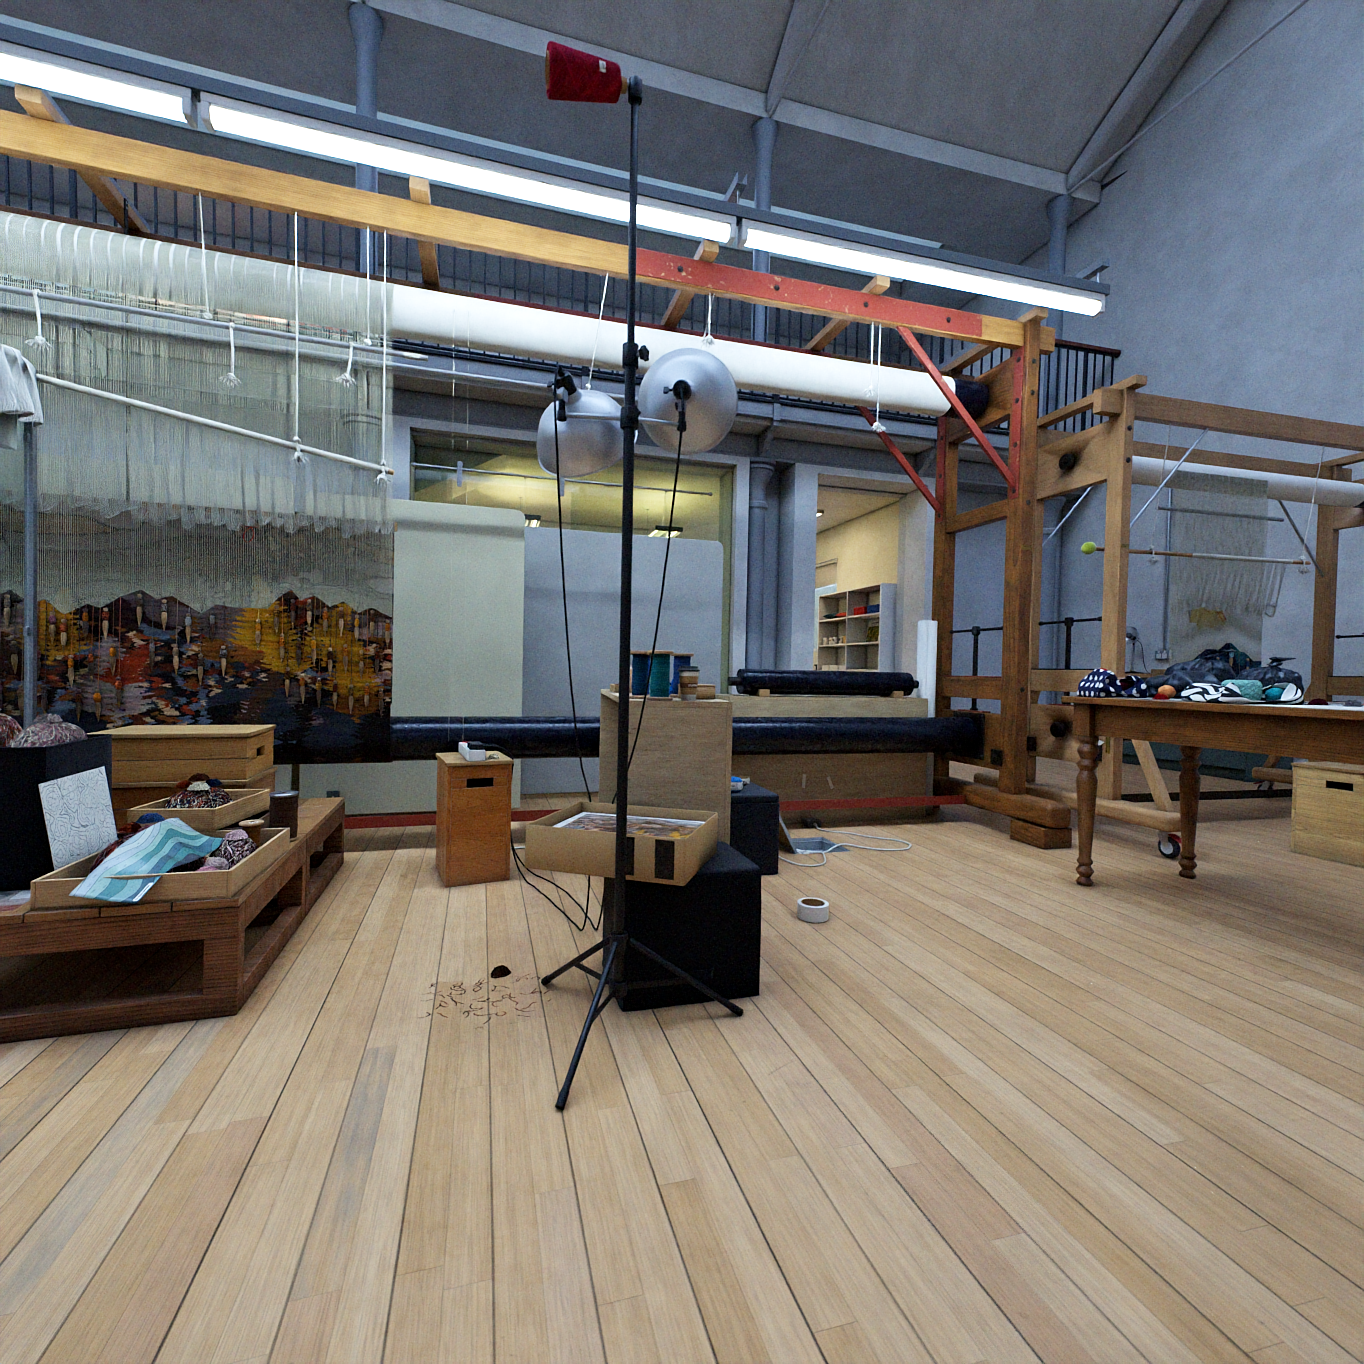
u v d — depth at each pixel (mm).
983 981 1869
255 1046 1487
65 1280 938
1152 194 7285
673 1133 1229
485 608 3794
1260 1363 861
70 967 1862
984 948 2094
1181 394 6917
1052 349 3619
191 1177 1116
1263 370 6219
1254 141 6366
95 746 1879
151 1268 954
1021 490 3556
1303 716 2006
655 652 2020
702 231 2647
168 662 2723
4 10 5968
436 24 5904
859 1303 914
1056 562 8257
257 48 6187
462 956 1953
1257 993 1854
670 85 6476
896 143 7153
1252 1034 1639
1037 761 6850
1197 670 2727
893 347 11321
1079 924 2323
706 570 4605
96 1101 1304
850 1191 1105
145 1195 1080
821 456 7000
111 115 7219
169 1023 1579
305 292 2842
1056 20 6569
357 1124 1241
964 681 3947
